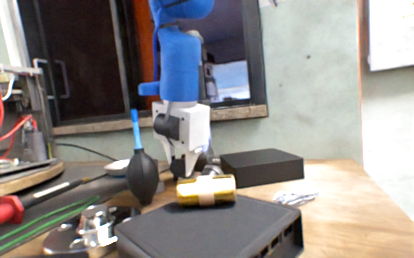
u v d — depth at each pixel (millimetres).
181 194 242
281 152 490
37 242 296
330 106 535
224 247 173
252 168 408
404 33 1289
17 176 497
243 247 171
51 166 593
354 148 527
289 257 209
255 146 619
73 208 390
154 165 374
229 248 172
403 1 1276
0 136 596
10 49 952
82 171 693
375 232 240
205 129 427
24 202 364
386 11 1307
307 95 551
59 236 271
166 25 354
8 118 613
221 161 518
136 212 315
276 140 595
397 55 1311
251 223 205
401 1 1279
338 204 309
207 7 345
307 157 570
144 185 356
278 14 554
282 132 586
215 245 177
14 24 960
